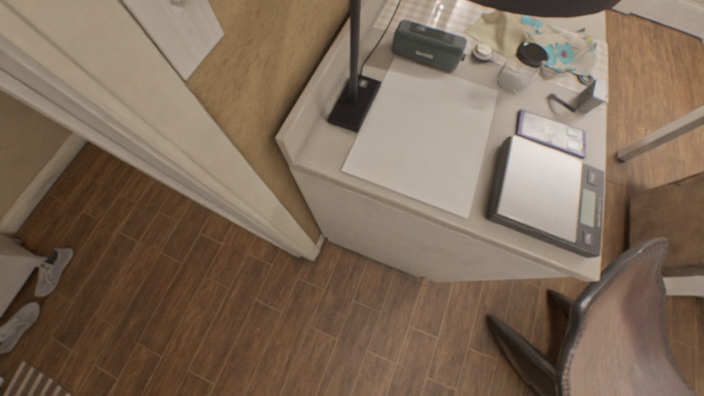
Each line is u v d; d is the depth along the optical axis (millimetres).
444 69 559
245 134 365
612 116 1642
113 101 174
